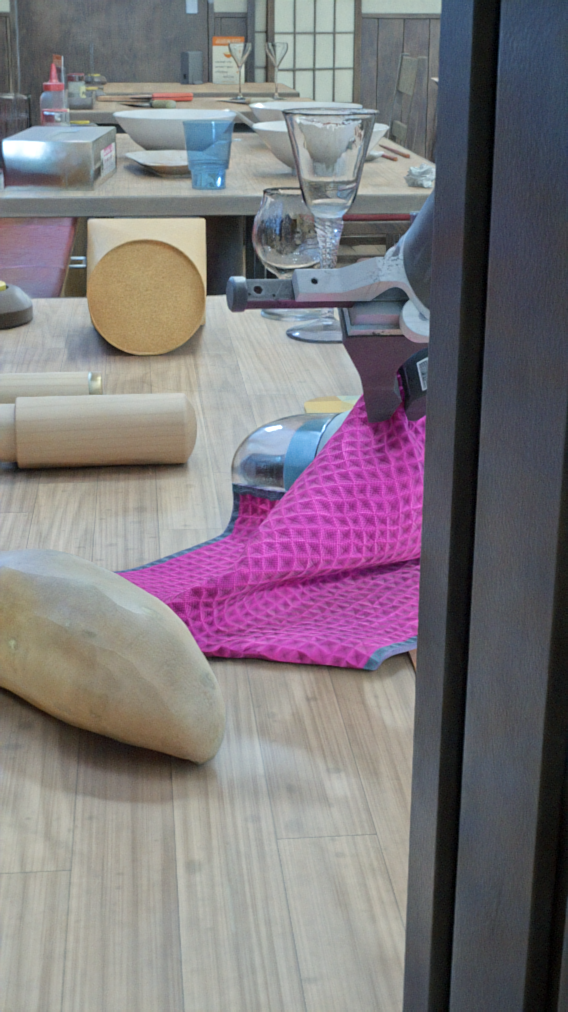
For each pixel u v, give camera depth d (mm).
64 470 818
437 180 152
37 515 746
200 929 413
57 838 458
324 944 407
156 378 1019
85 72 5746
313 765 503
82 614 505
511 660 137
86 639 499
